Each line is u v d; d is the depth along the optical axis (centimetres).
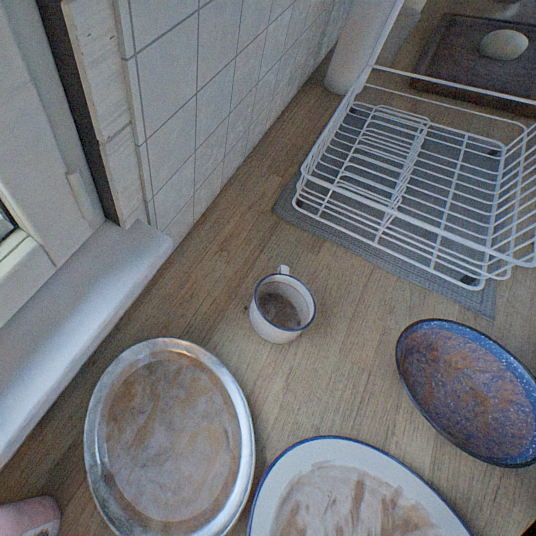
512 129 78.4
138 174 42.2
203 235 66.6
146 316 57.0
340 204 65.4
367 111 82.6
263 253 62.9
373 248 61.2
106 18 27.0
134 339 54.7
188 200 59.1
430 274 57.2
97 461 43.4
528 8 113.9
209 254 63.7
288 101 90.3
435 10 118.9
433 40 100.5
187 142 48.2
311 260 61.2
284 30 62.0
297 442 42.8
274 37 59.2
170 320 56.3
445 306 54.2
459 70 89.7
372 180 71.4
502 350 44.8
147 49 31.7
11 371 35.7
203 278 60.7
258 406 47.4
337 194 69.7
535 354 49.1
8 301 34.1
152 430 46.3
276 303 56.3
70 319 38.9
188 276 61.2
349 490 41.0
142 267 42.5
